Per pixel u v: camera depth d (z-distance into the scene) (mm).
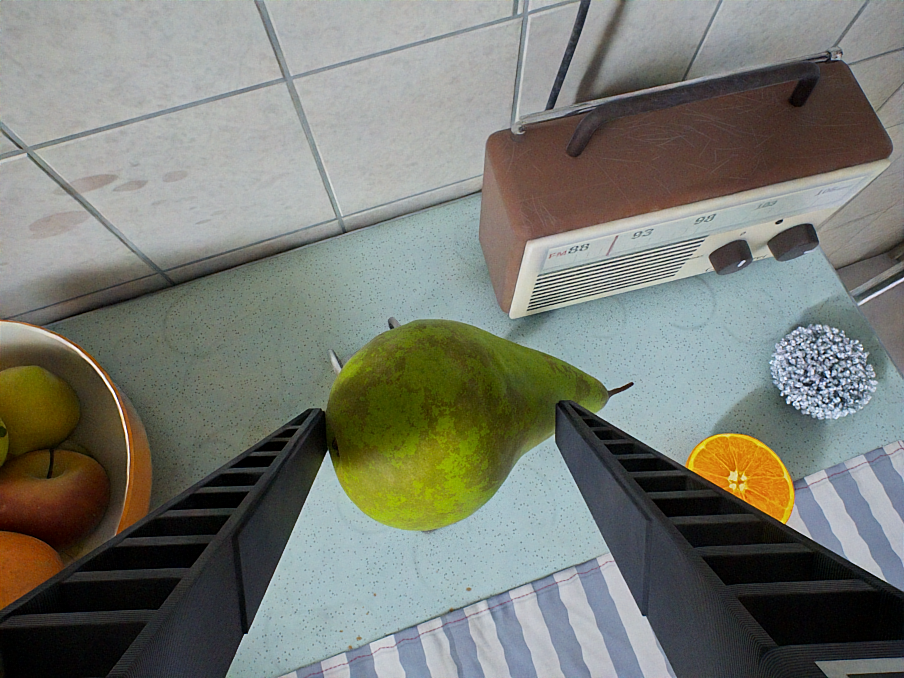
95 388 416
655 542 96
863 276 1306
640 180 345
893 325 1265
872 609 76
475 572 402
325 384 449
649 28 405
